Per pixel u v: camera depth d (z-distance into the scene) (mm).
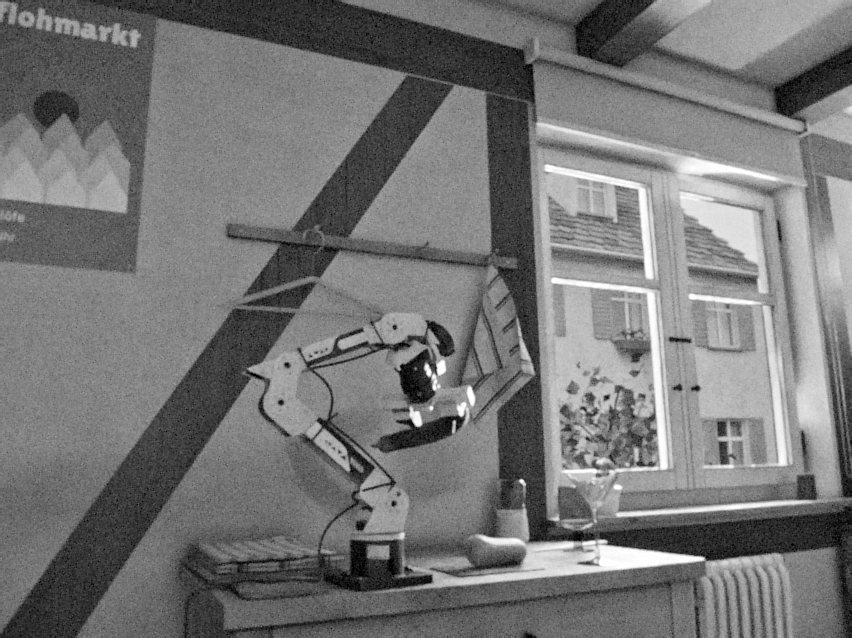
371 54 1991
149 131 1688
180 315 1639
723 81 2626
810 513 2390
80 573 1450
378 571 1203
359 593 1135
